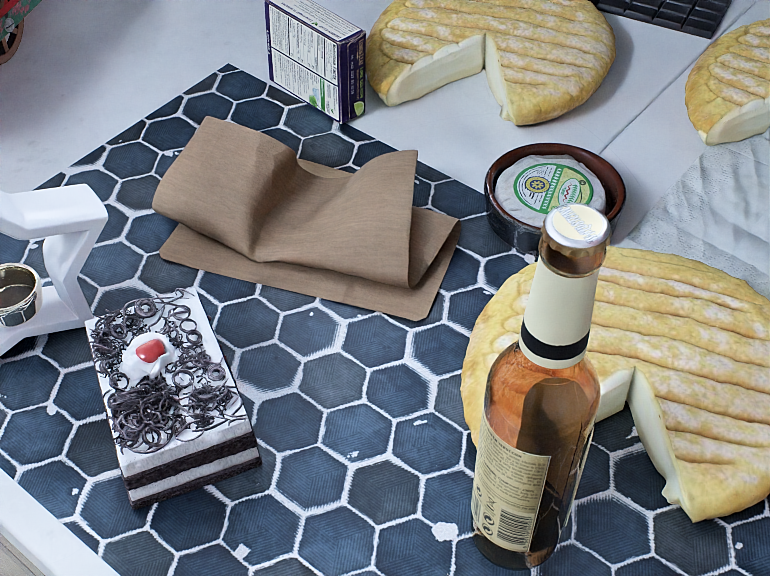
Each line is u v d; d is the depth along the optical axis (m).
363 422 0.578
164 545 0.527
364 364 0.606
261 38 0.845
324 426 0.576
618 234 0.678
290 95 0.789
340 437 0.571
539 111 0.737
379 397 0.589
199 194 0.668
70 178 0.727
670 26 0.839
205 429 0.522
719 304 0.594
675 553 0.518
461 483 0.549
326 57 0.729
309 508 0.540
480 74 0.804
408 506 0.540
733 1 0.868
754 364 0.562
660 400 0.543
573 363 0.399
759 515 0.532
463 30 0.789
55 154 0.748
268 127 0.763
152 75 0.813
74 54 0.835
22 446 0.571
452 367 0.603
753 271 0.651
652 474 0.550
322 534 0.530
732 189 0.705
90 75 0.814
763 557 0.516
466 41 0.780
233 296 0.646
